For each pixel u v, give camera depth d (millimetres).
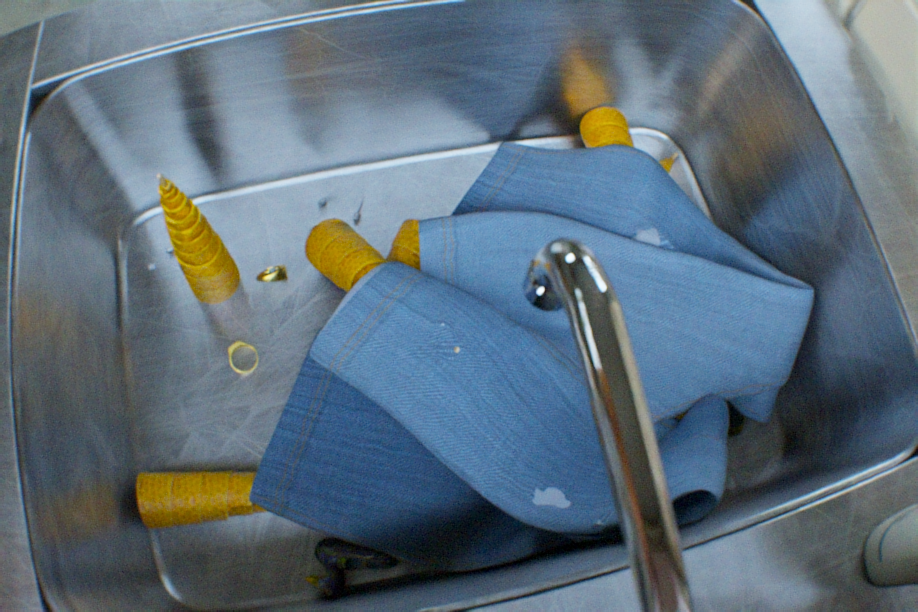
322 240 510
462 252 508
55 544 322
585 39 500
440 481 485
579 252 214
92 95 415
